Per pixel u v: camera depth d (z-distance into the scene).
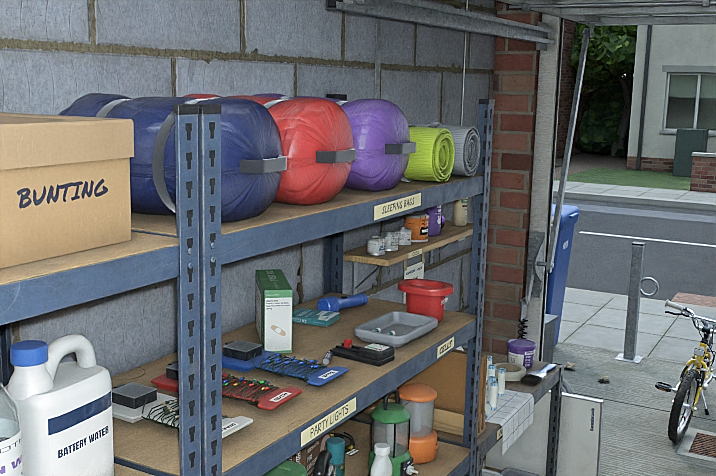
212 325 1.214
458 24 2.428
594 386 5.383
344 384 1.667
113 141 1.097
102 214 1.099
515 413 2.514
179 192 1.124
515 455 3.113
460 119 3.096
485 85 3.274
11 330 1.472
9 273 0.946
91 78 1.567
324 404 1.561
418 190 1.774
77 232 1.064
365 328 1.978
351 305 2.213
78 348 1.190
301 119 1.455
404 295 2.835
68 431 1.134
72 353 1.598
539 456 3.066
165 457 1.329
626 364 5.826
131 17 1.637
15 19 1.412
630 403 5.108
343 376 1.712
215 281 1.210
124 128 1.112
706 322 4.952
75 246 1.063
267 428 1.448
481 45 3.195
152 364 1.756
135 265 1.070
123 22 1.621
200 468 1.226
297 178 1.452
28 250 0.998
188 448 1.197
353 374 1.725
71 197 1.049
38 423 1.101
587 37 3.381
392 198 1.672
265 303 1.819
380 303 2.282
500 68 3.320
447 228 2.882
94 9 1.556
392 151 1.680
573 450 2.996
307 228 1.412
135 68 1.661
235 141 1.268
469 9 3.060
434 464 2.156
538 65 3.280
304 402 1.569
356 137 1.651
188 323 1.167
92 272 1.008
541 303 3.411
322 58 2.244
